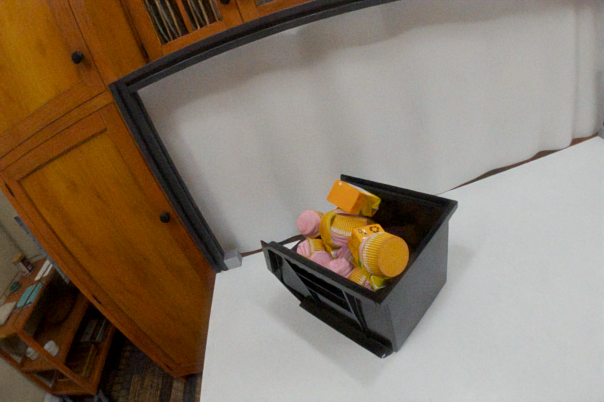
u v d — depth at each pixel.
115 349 1.838
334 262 0.540
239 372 0.555
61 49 0.640
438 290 0.550
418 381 0.444
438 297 0.565
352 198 0.514
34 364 1.238
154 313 1.177
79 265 1.000
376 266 0.389
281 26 0.533
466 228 0.686
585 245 0.514
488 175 1.040
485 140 0.777
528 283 0.509
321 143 0.741
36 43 0.612
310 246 0.635
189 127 0.668
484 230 0.661
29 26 0.582
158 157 0.637
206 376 0.563
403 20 0.590
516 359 0.407
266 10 0.925
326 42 0.604
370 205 0.569
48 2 0.562
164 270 1.066
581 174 0.680
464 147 0.767
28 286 1.354
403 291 0.430
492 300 0.514
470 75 0.670
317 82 0.661
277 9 0.928
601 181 0.629
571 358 0.362
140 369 1.651
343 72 0.639
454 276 0.591
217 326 0.670
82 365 1.515
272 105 0.663
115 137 0.790
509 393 0.369
